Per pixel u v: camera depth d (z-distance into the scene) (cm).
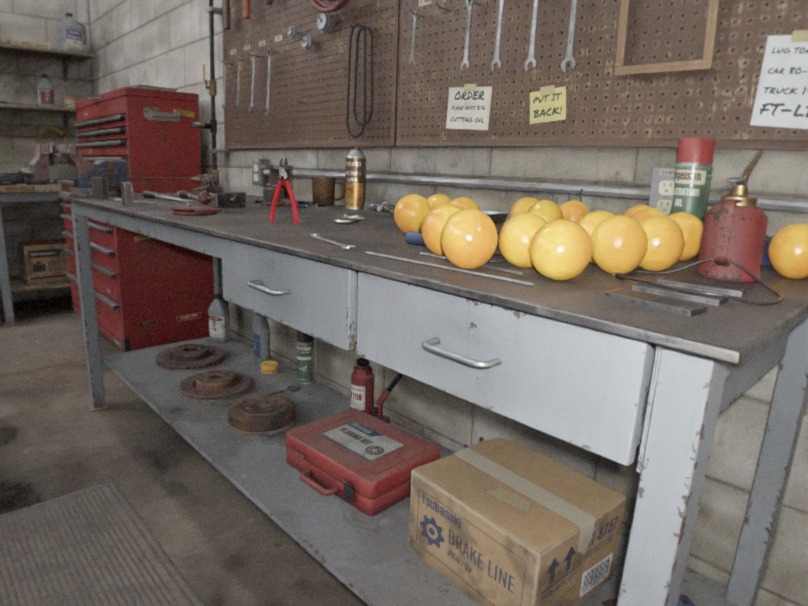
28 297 401.7
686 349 46.5
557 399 60.4
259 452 159.9
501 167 146.8
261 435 169.9
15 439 201.8
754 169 103.5
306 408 190.6
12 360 281.8
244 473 148.5
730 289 65.7
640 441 59.5
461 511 105.6
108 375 268.4
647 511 55.2
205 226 116.2
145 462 191.8
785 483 98.8
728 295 60.6
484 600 103.5
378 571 113.7
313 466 144.9
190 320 274.4
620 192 121.5
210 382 198.2
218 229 111.6
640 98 115.2
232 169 256.4
